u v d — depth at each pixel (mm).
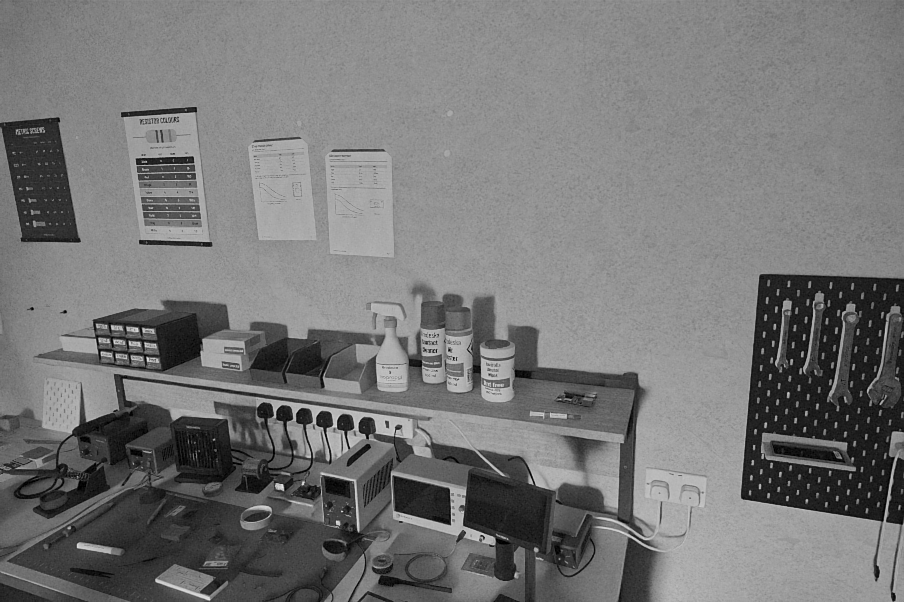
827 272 1280
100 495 1729
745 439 1404
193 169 1841
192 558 1431
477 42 1446
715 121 1296
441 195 1565
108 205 2011
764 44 1233
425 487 1475
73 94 1961
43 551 1474
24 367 2367
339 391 1480
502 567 1059
